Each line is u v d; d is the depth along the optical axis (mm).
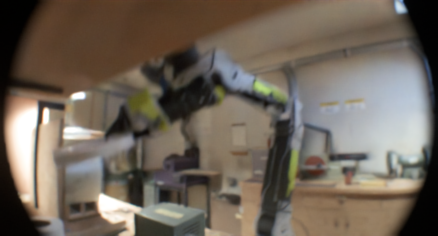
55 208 574
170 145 3342
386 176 1611
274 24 1943
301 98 2237
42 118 815
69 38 177
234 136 2656
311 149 2107
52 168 617
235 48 2449
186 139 2811
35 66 230
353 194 1321
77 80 299
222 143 2760
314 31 2050
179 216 594
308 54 2248
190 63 324
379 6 1533
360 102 1885
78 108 2923
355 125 1891
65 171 681
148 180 3557
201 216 624
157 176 2588
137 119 272
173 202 3141
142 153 3751
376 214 1209
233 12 155
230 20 166
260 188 1727
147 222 584
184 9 150
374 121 1794
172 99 320
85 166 753
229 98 2791
